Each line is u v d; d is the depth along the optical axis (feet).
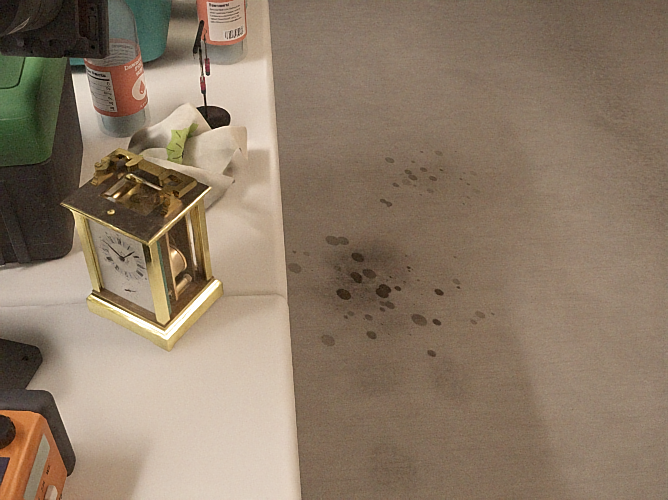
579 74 8.172
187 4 3.925
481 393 5.217
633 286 5.959
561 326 5.655
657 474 4.797
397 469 4.795
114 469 2.046
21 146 2.263
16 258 2.567
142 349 2.336
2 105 2.209
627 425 5.053
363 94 7.805
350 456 4.855
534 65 8.282
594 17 9.102
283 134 7.288
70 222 2.619
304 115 7.519
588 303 5.823
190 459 2.072
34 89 2.286
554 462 4.848
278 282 2.553
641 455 4.893
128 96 2.976
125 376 2.263
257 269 2.587
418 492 4.685
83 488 2.004
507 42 8.624
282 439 2.123
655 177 6.938
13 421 1.792
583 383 5.291
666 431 5.024
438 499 4.655
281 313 2.457
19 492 1.686
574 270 6.072
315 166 6.950
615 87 8.005
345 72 8.098
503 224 6.443
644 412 5.128
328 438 4.945
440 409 5.119
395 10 9.110
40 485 1.805
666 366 5.407
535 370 5.364
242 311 2.453
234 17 3.360
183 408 2.188
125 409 2.181
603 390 5.251
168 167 2.646
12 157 2.281
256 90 3.365
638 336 5.600
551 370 5.366
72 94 2.816
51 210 2.449
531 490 4.707
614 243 6.304
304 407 5.110
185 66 3.496
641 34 8.835
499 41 8.636
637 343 5.553
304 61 8.240
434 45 8.540
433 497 4.663
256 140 3.104
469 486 4.720
